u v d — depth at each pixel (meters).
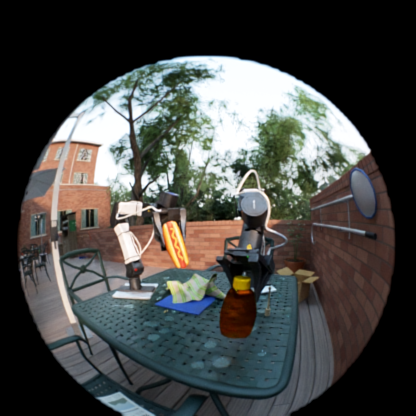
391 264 0.304
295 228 2.967
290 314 0.571
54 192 1.069
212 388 0.278
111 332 0.477
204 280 0.919
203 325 0.566
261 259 0.371
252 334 0.487
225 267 0.428
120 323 0.547
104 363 0.984
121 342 0.430
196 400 0.288
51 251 7.260
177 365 0.360
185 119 5.405
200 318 0.616
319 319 1.540
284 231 3.265
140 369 1.039
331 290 1.516
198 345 0.452
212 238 3.846
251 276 0.855
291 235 2.917
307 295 2.171
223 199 10.252
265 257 0.480
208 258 3.940
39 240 6.554
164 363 0.365
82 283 2.990
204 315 0.637
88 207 11.297
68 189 9.113
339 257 1.351
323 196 1.865
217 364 0.362
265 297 0.749
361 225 0.803
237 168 7.400
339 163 3.872
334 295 1.377
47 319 1.233
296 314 0.558
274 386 0.248
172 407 0.655
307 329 1.428
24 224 4.865
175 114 4.722
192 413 0.229
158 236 0.631
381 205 0.427
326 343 1.083
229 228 3.680
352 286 0.929
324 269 1.947
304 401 0.448
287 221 3.210
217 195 10.334
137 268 0.824
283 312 0.597
